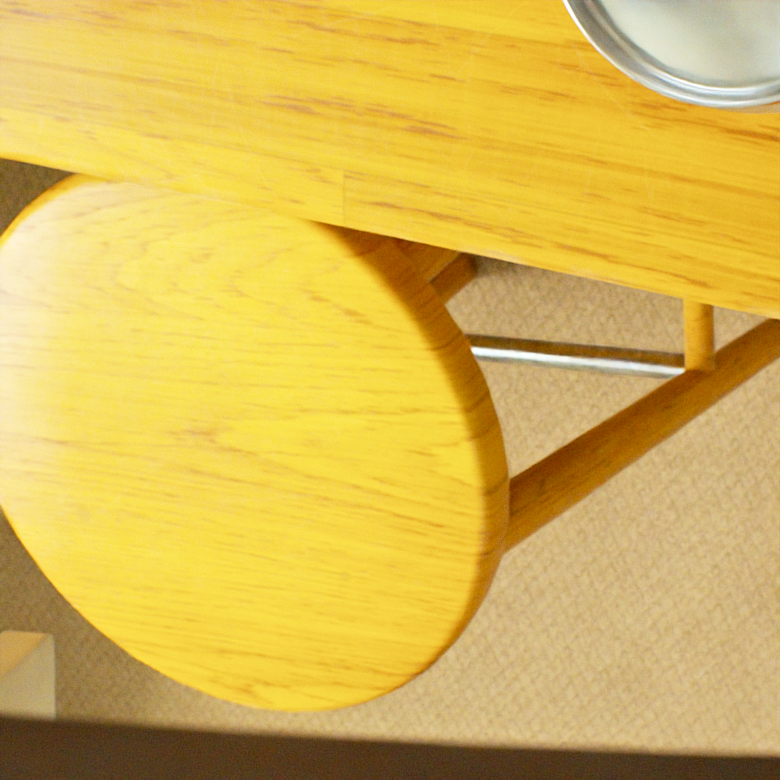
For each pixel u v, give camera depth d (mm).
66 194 865
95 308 890
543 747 52
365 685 915
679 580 1601
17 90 492
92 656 1989
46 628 2004
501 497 843
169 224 846
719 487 1542
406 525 860
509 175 436
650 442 1119
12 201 1758
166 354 883
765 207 410
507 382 1593
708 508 1556
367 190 455
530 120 427
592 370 1286
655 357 1260
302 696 938
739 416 1504
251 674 949
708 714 1650
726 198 413
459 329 824
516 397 1595
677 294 431
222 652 952
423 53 432
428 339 810
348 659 913
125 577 961
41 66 484
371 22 434
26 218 883
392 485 854
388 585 881
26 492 966
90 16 470
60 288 894
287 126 458
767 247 414
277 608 922
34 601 1994
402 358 819
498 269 1548
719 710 1642
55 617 1989
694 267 424
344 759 50
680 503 1567
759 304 421
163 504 927
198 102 467
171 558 941
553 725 1737
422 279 821
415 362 817
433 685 1783
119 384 905
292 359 850
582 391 1563
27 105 492
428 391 820
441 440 829
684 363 1250
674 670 1645
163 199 840
